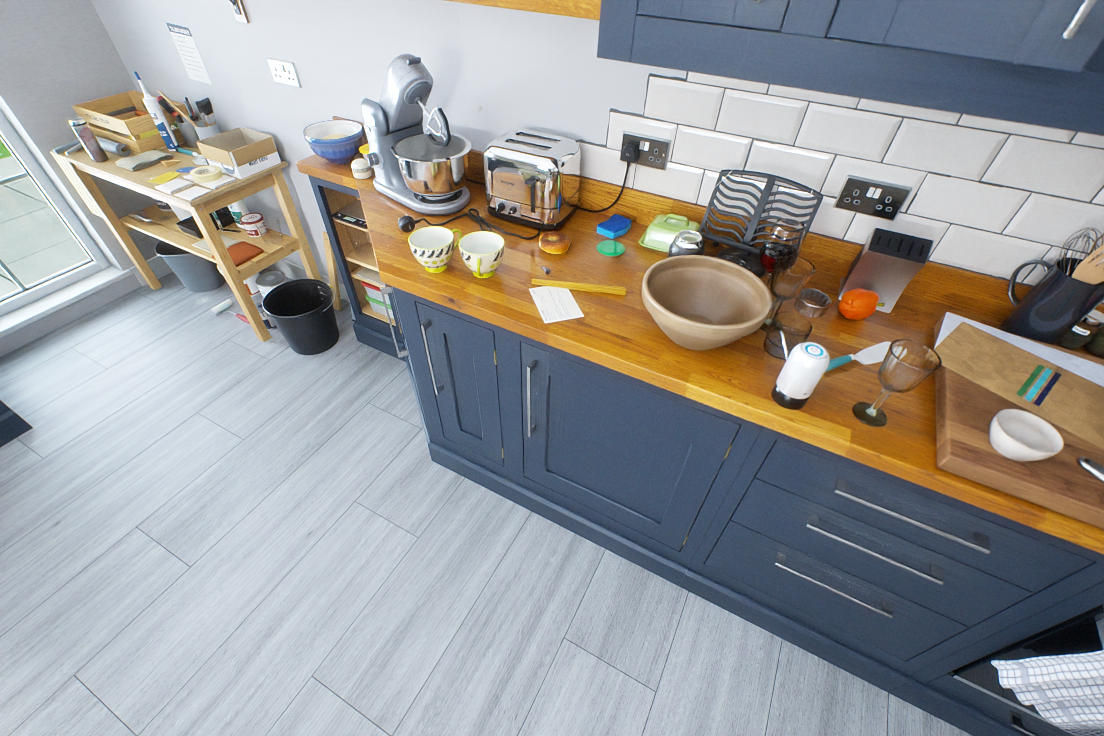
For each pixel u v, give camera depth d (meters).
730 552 1.415
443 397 1.655
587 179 1.554
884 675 1.394
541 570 1.674
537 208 1.452
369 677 1.438
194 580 1.624
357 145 1.805
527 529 1.780
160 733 1.333
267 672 1.441
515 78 1.478
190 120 2.144
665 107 1.319
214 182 2.004
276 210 2.522
